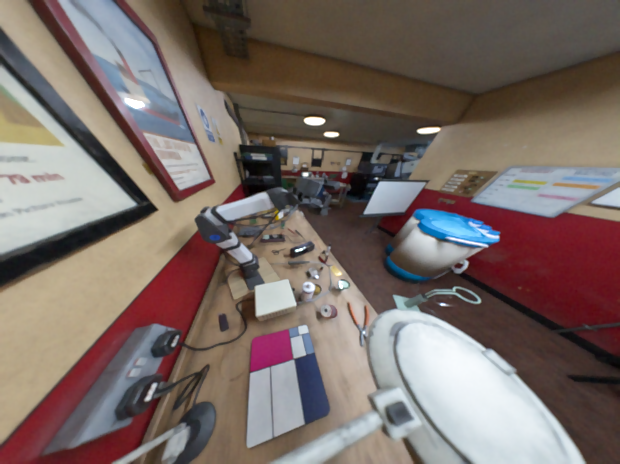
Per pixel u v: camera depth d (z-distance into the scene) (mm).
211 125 849
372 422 121
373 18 695
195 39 780
